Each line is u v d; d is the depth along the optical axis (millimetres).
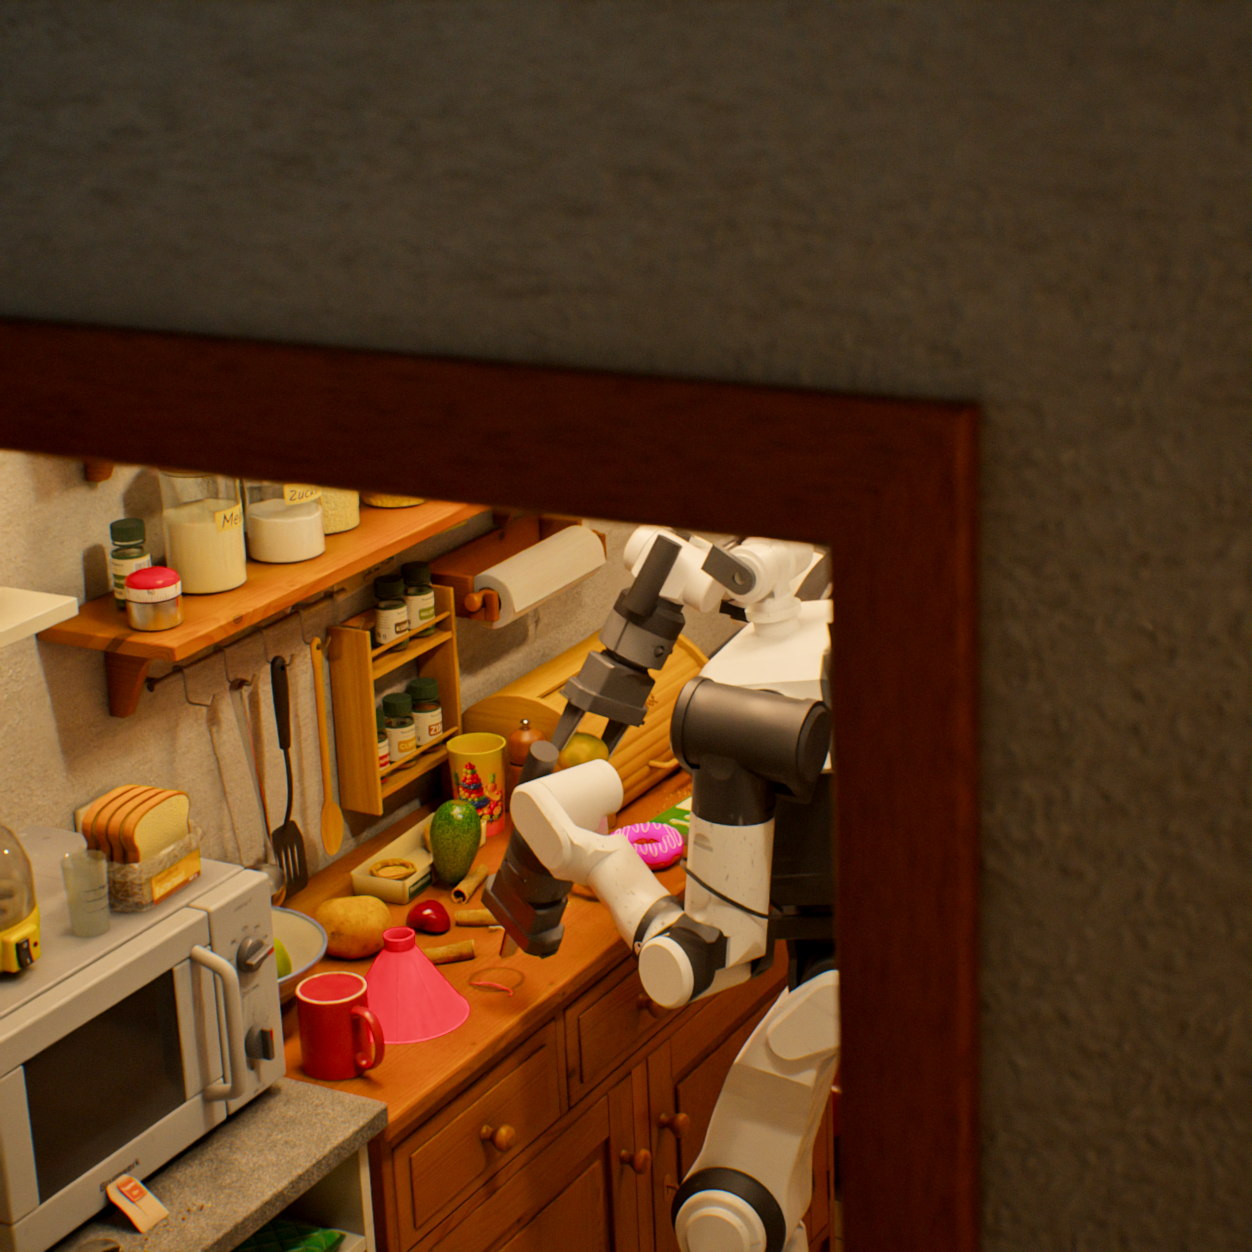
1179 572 1058
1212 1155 1126
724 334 1127
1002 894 1139
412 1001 3160
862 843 1148
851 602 1117
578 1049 3386
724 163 1104
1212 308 1020
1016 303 1059
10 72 1275
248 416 1245
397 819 3800
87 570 3154
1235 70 990
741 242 1111
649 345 1146
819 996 3064
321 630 3583
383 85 1174
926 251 1071
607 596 4258
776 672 2927
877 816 1141
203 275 1253
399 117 1175
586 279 1152
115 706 3210
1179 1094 1125
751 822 2838
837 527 1110
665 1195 3651
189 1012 2795
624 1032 3481
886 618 1111
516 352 1180
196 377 1254
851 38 1061
